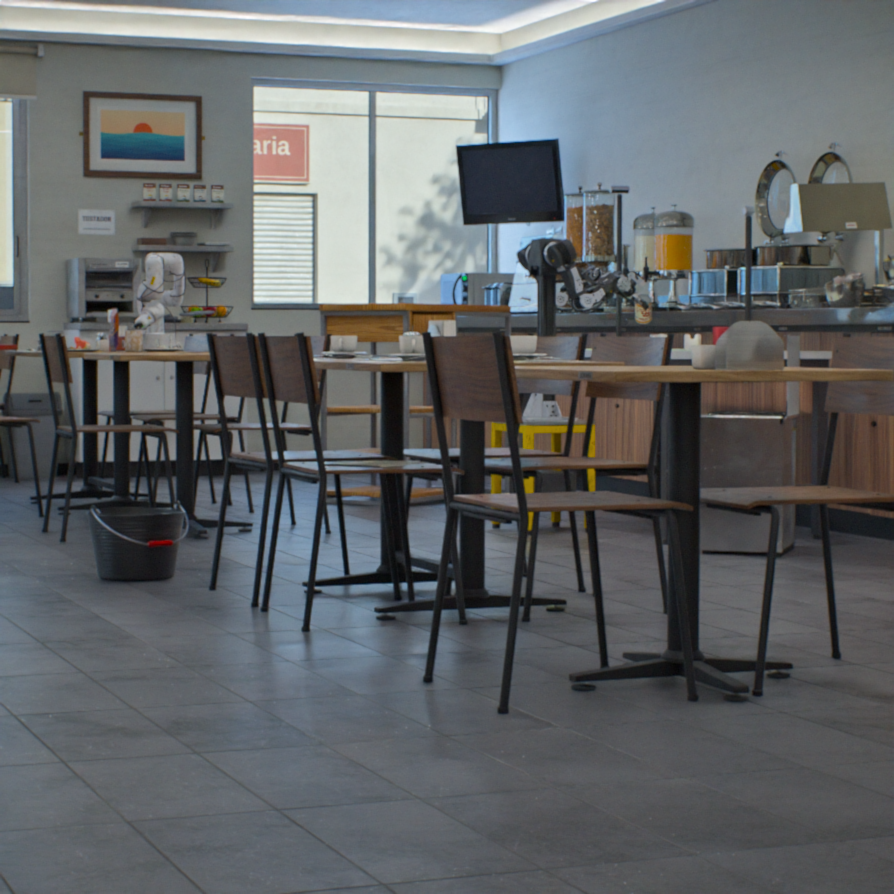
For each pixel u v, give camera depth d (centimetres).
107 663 545.0
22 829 361.1
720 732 451.8
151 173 1295.5
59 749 431.3
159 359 863.8
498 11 1283.8
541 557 810.3
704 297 1122.8
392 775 406.8
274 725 458.8
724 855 344.3
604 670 507.1
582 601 675.7
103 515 746.3
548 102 1308.7
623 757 424.7
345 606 661.8
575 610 653.4
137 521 721.1
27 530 917.3
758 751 431.0
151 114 1295.0
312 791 392.3
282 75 1324.6
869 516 894.5
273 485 1198.5
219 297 1316.8
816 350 922.0
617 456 1105.5
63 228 1280.3
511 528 932.8
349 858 341.9
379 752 429.3
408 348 627.5
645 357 655.3
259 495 1122.9
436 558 805.8
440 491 1070.9
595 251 1118.5
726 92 1101.3
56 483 1210.3
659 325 1039.2
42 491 1147.7
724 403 998.8
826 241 1000.4
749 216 868.1
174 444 1265.8
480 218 1307.3
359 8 1273.2
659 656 522.9
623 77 1212.1
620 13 1214.3
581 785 398.3
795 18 1036.3
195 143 1305.6
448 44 1362.9
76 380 1250.5
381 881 327.4
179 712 474.3
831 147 997.1
